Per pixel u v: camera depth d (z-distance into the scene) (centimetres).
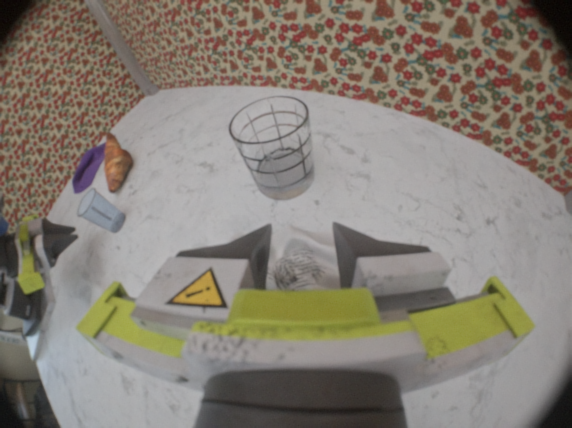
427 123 26.5
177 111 45.0
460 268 16.3
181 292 6.1
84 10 23.4
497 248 15.7
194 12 27.3
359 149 26.2
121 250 26.8
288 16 23.2
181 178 30.9
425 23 14.5
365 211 21.8
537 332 9.2
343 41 23.5
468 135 23.3
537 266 12.6
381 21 17.7
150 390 16.0
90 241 30.0
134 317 5.2
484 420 7.4
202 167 30.9
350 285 8.1
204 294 6.0
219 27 29.6
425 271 6.0
